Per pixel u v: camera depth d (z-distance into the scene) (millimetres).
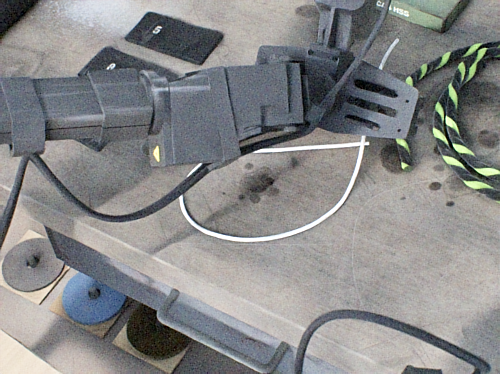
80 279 1605
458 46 986
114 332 1549
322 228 844
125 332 1540
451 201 854
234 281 814
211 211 866
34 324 1570
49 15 1068
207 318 950
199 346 1520
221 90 631
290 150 906
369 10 717
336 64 720
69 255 1028
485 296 786
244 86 639
